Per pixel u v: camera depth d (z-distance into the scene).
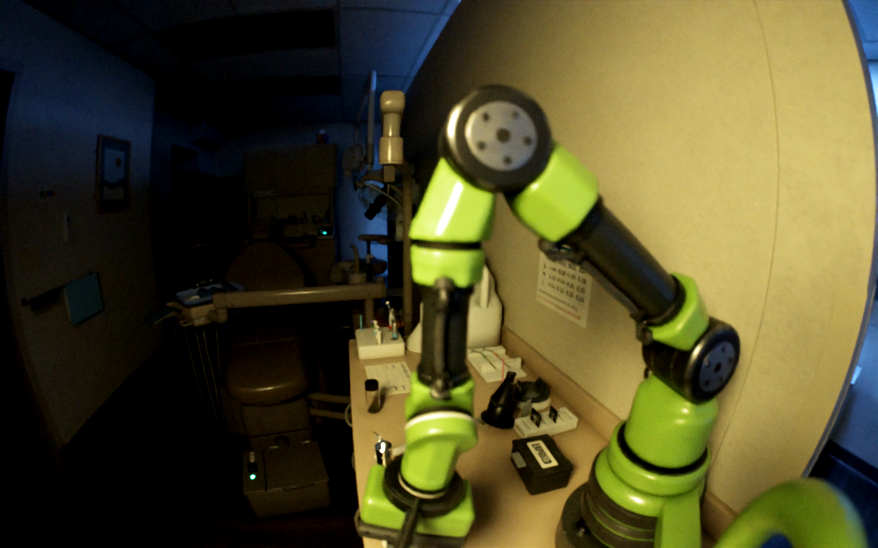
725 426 0.332
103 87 1.215
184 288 3.900
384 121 0.764
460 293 0.216
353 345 0.968
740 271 0.324
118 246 1.694
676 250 0.426
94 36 0.909
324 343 3.073
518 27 0.784
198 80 2.169
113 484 1.001
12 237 0.675
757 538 0.088
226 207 4.315
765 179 0.274
